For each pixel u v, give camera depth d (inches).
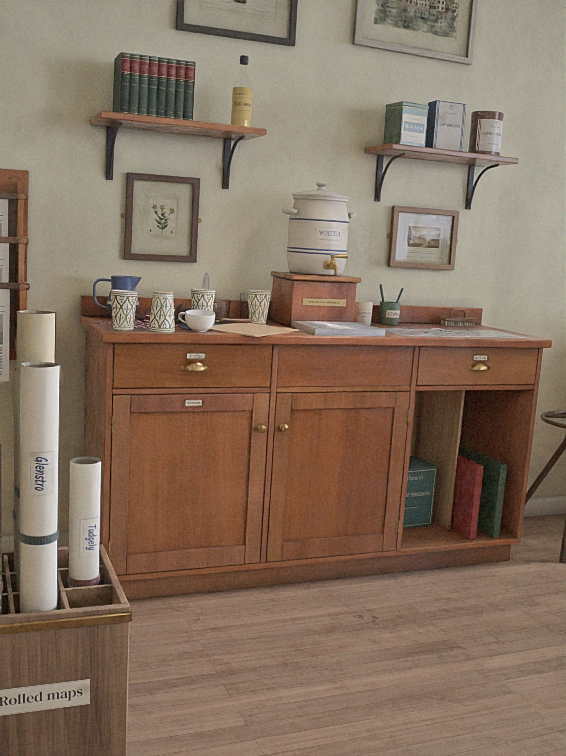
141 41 109.57
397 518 115.20
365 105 122.77
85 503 60.58
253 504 106.75
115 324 97.33
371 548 114.53
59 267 110.98
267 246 121.14
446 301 133.83
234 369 102.53
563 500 149.48
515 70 130.97
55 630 56.26
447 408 126.18
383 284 129.14
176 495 103.01
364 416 110.74
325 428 108.93
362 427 110.93
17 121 105.78
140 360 98.03
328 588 111.89
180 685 85.40
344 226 114.35
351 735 78.42
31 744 57.08
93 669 57.77
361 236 126.32
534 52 131.66
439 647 97.01
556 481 148.97
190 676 87.29
